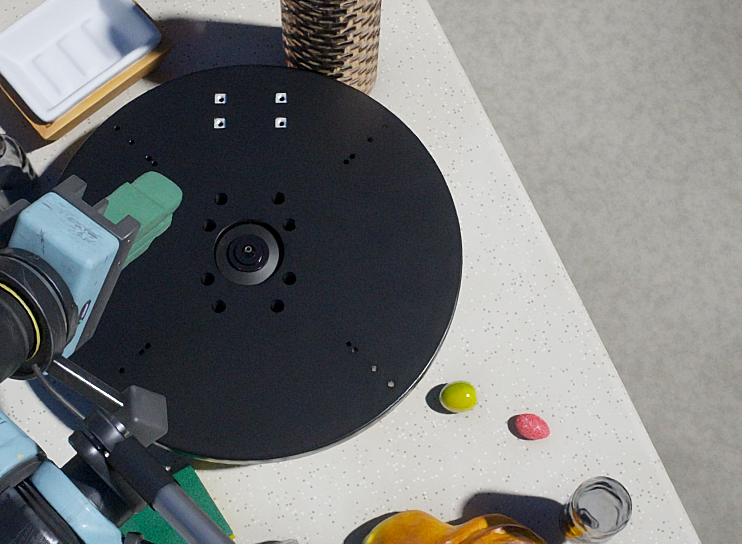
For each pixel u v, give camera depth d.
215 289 0.961
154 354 0.944
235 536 0.970
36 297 0.700
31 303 0.707
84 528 0.625
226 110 1.006
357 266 0.969
